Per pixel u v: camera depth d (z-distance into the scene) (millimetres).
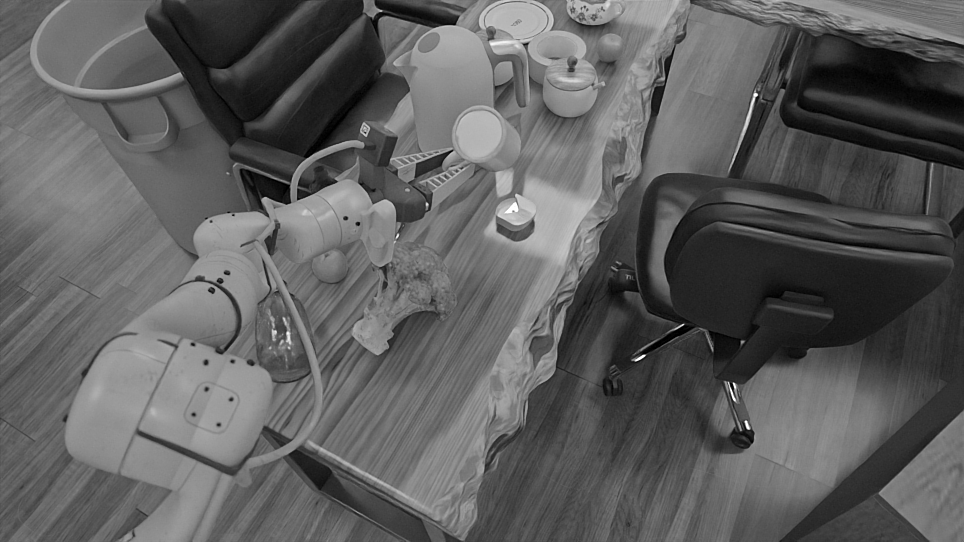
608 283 1906
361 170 793
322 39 1511
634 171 1196
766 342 1134
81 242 2124
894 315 1042
